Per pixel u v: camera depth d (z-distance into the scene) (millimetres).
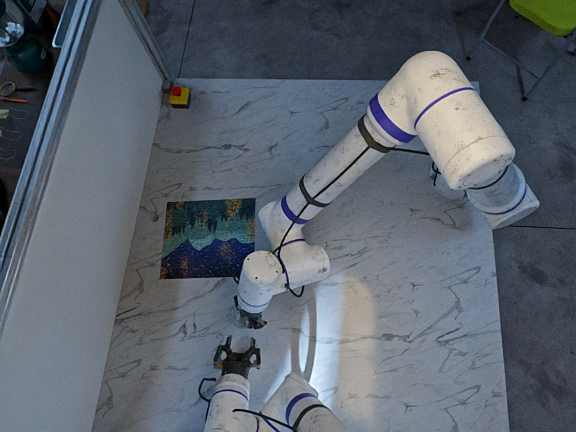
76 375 1305
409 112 880
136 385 1439
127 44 1528
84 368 1346
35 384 1125
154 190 1692
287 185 1656
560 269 2279
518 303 2234
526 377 2109
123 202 1548
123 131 1527
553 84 2677
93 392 1402
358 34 2930
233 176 1687
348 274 1516
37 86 1957
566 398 2063
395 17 2957
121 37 1485
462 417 1332
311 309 1483
